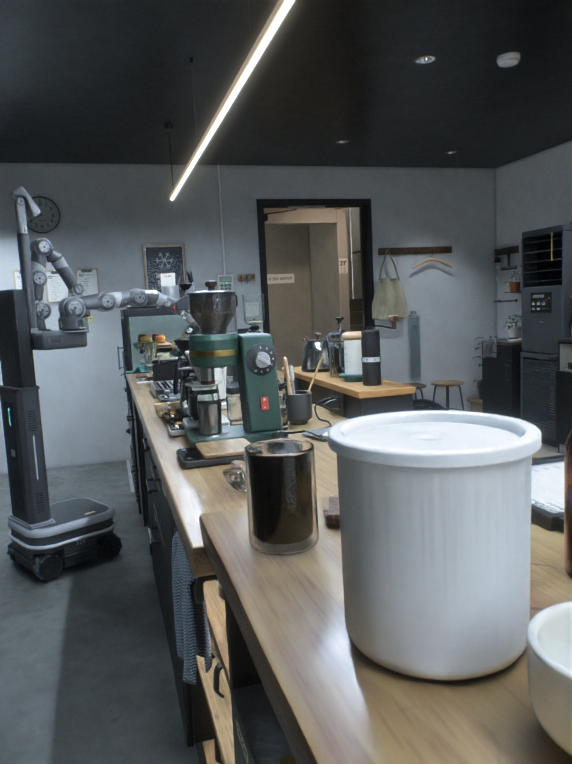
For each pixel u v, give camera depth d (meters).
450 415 0.558
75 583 2.902
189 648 0.999
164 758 1.740
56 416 5.086
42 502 2.961
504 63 3.133
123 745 1.800
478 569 0.436
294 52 2.963
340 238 7.191
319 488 1.119
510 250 5.757
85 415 5.146
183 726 1.705
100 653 2.294
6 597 2.791
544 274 5.118
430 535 0.433
